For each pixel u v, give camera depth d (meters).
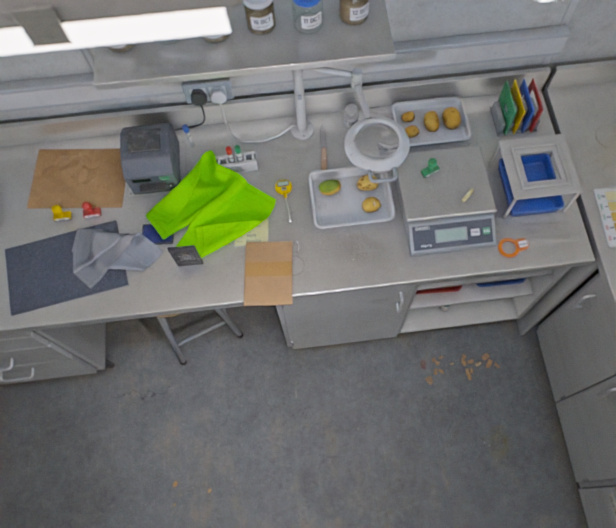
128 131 1.895
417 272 1.861
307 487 2.466
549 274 2.170
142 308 1.823
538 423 2.557
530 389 2.612
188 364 2.665
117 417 2.579
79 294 1.837
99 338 2.518
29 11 0.341
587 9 1.828
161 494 2.460
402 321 2.419
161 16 0.362
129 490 2.466
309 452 2.518
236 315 2.751
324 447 2.526
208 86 1.820
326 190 1.928
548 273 2.158
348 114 2.019
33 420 2.577
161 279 1.859
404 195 1.857
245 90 1.982
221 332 2.721
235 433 2.550
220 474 2.488
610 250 1.885
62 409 2.594
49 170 2.010
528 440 2.531
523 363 2.656
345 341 2.524
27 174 2.006
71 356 2.263
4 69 1.763
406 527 2.406
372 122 1.717
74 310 1.822
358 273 1.862
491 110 2.081
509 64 2.024
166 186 1.946
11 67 1.759
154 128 1.899
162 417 2.578
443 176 1.882
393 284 1.850
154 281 1.856
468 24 1.825
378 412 2.579
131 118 1.992
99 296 1.839
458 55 1.895
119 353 2.687
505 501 2.440
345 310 2.120
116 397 2.612
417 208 1.839
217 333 2.719
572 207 1.944
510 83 2.068
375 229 1.919
